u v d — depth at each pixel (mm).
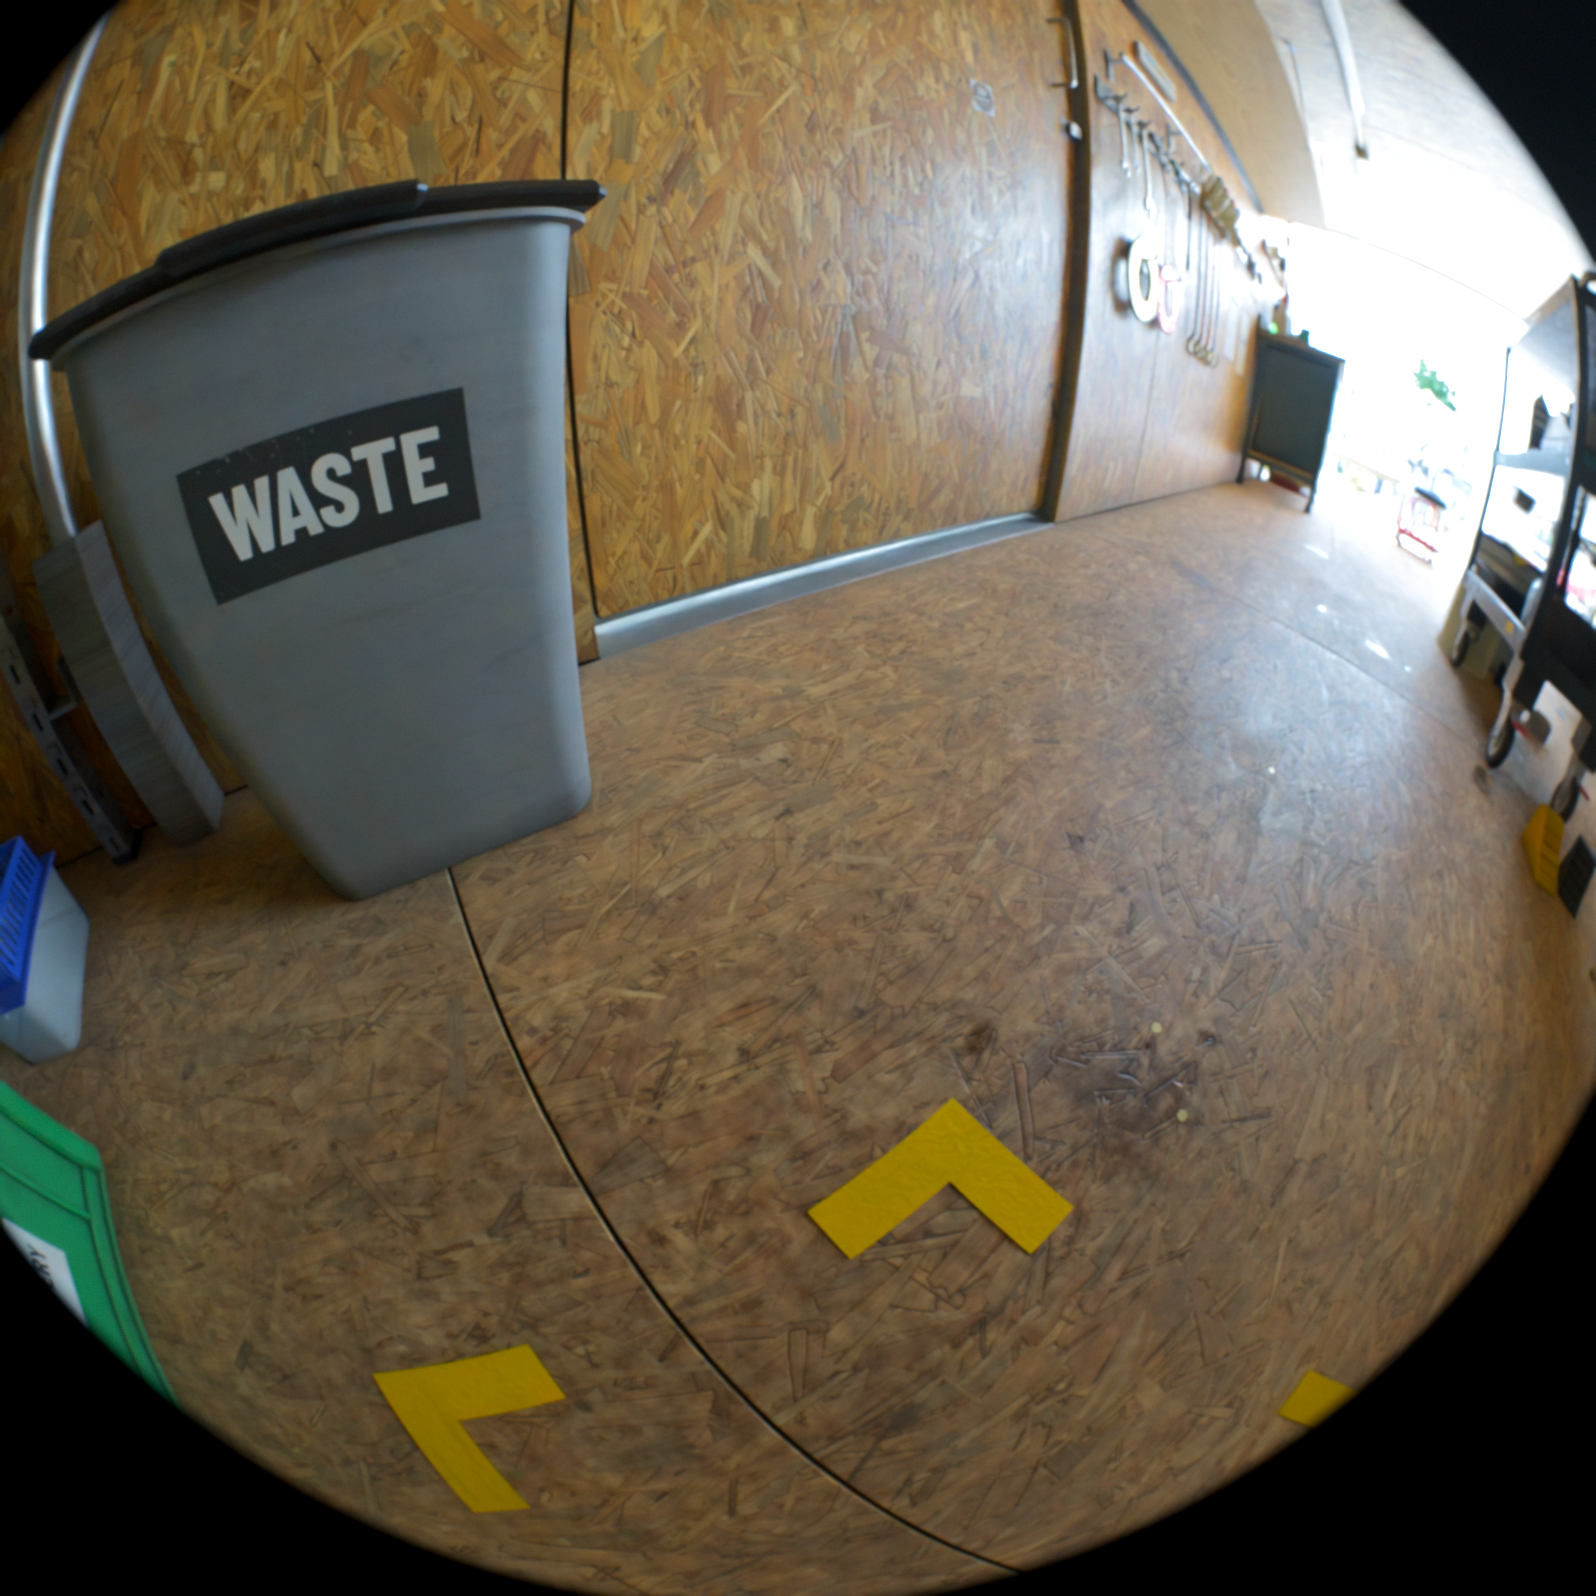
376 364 193
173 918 274
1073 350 902
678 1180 208
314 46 137
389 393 204
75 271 111
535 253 207
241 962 265
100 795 286
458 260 188
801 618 698
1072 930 328
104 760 293
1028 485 1031
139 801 331
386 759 297
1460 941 201
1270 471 2629
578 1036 275
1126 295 903
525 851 390
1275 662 634
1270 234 1507
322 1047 234
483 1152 207
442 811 341
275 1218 129
